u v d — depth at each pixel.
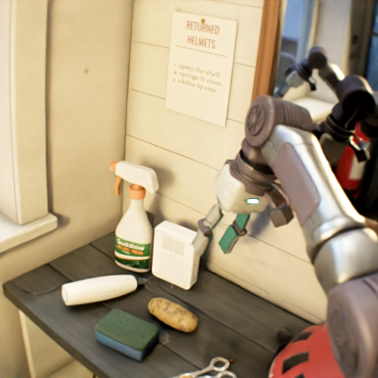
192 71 0.872
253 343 0.787
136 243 0.916
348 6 0.631
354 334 0.340
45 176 0.883
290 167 0.518
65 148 0.921
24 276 0.893
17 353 0.997
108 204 1.086
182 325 0.788
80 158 0.964
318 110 0.721
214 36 0.815
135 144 1.036
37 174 0.865
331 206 0.456
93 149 0.985
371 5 0.607
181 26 0.855
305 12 0.681
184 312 0.800
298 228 0.826
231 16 0.784
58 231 0.984
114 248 1.022
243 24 0.774
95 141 0.981
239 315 0.855
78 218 1.021
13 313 0.950
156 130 0.982
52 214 0.953
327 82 0.696
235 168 0.626
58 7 0.778
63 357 1.046
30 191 0.865
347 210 0.453
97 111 0.955
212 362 0.733
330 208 0.454
